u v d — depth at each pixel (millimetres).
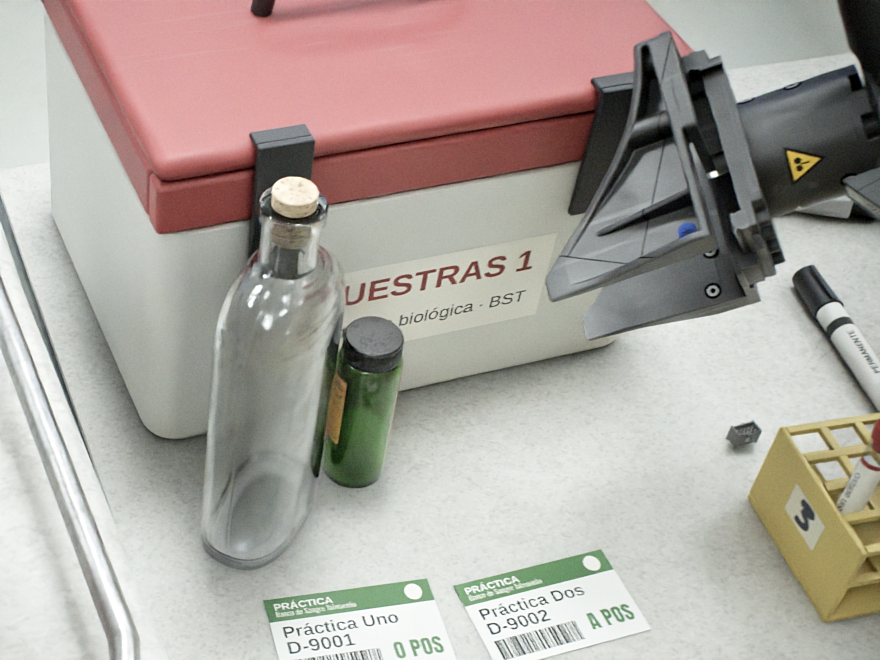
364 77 751
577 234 703
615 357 912
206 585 771
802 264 987
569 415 875
